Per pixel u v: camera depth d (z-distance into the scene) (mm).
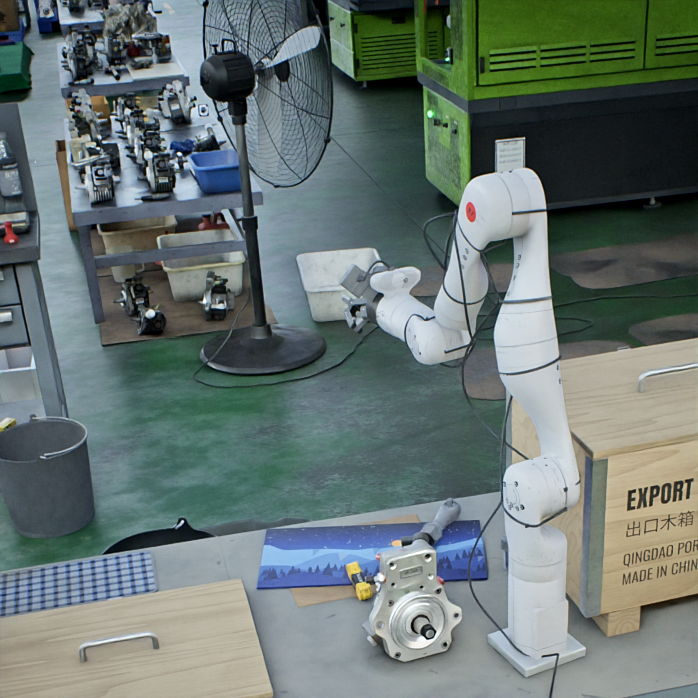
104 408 4527
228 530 3578
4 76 10194
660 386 2080
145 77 7272
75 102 5875
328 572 2290
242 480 3973
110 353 5004
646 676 1977
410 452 4088
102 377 4787
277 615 2182
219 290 5205
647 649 2040
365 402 4457
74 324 5323
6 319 3610
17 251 3517
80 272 5953
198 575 2313
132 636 2045
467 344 2012
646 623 2105
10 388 4377
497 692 1960
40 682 2003
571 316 5108
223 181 4897
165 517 3785
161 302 5495
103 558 2377
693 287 5339
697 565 2053
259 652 2045
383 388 4559
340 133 8320
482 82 5770
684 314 5052
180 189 5009
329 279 5578
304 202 6851
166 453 4174
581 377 2129
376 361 4789
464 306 1856
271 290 5582
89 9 10353
